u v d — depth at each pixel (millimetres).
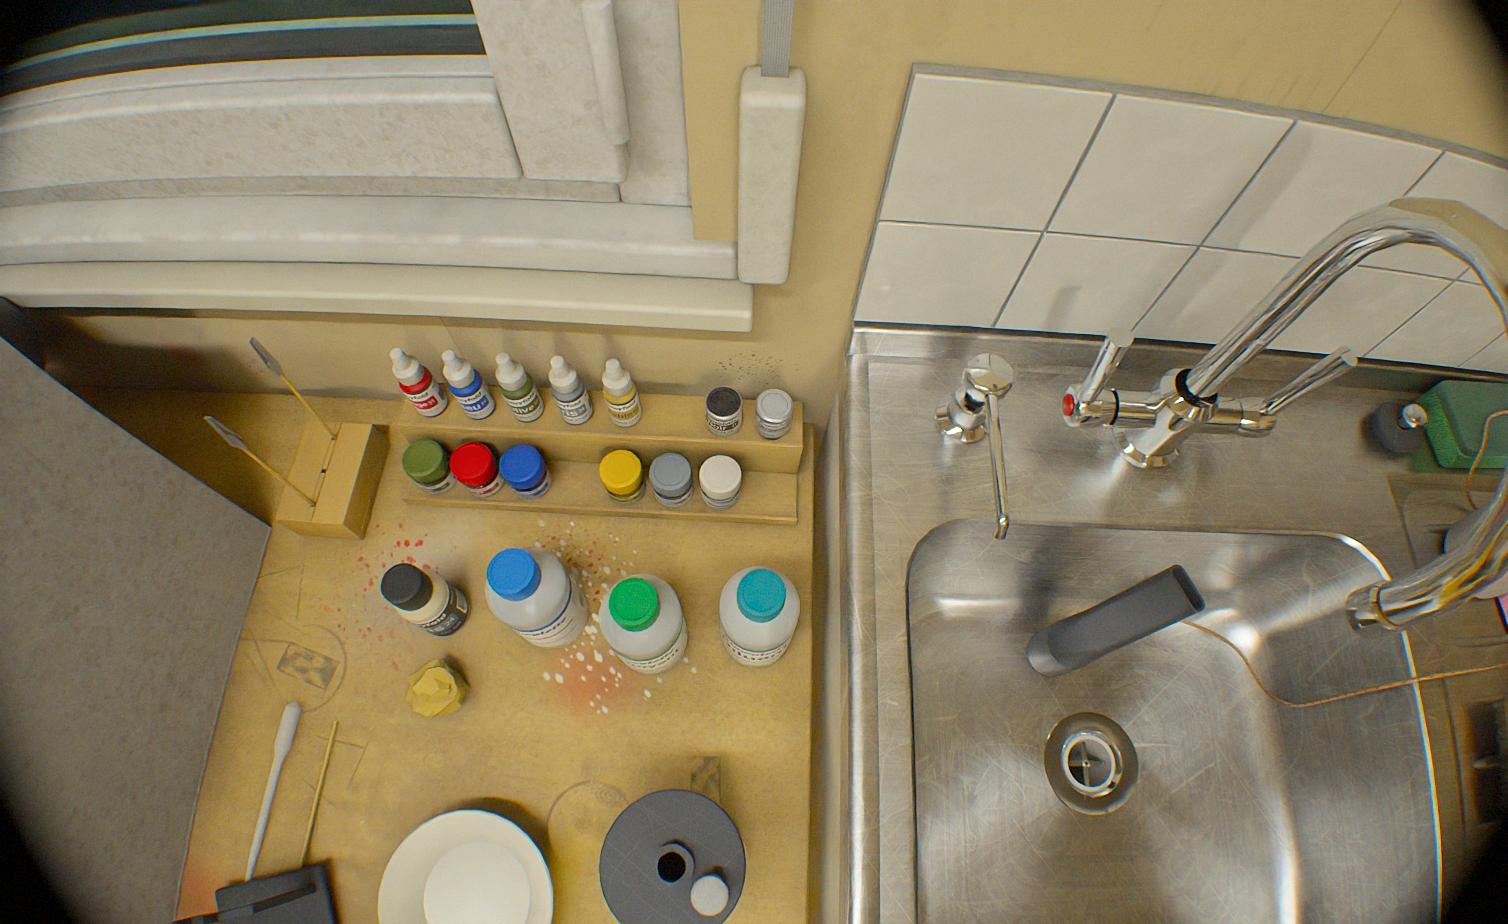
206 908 457
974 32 322
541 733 528
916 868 398
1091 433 519
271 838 484
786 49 323
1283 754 547
